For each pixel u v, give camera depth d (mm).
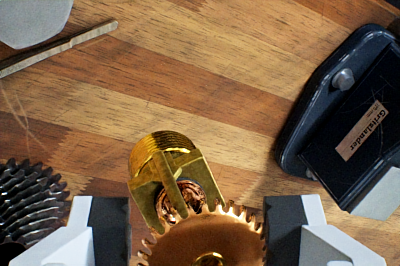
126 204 210
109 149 671
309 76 733
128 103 645
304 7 667
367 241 1018
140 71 628
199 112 694
